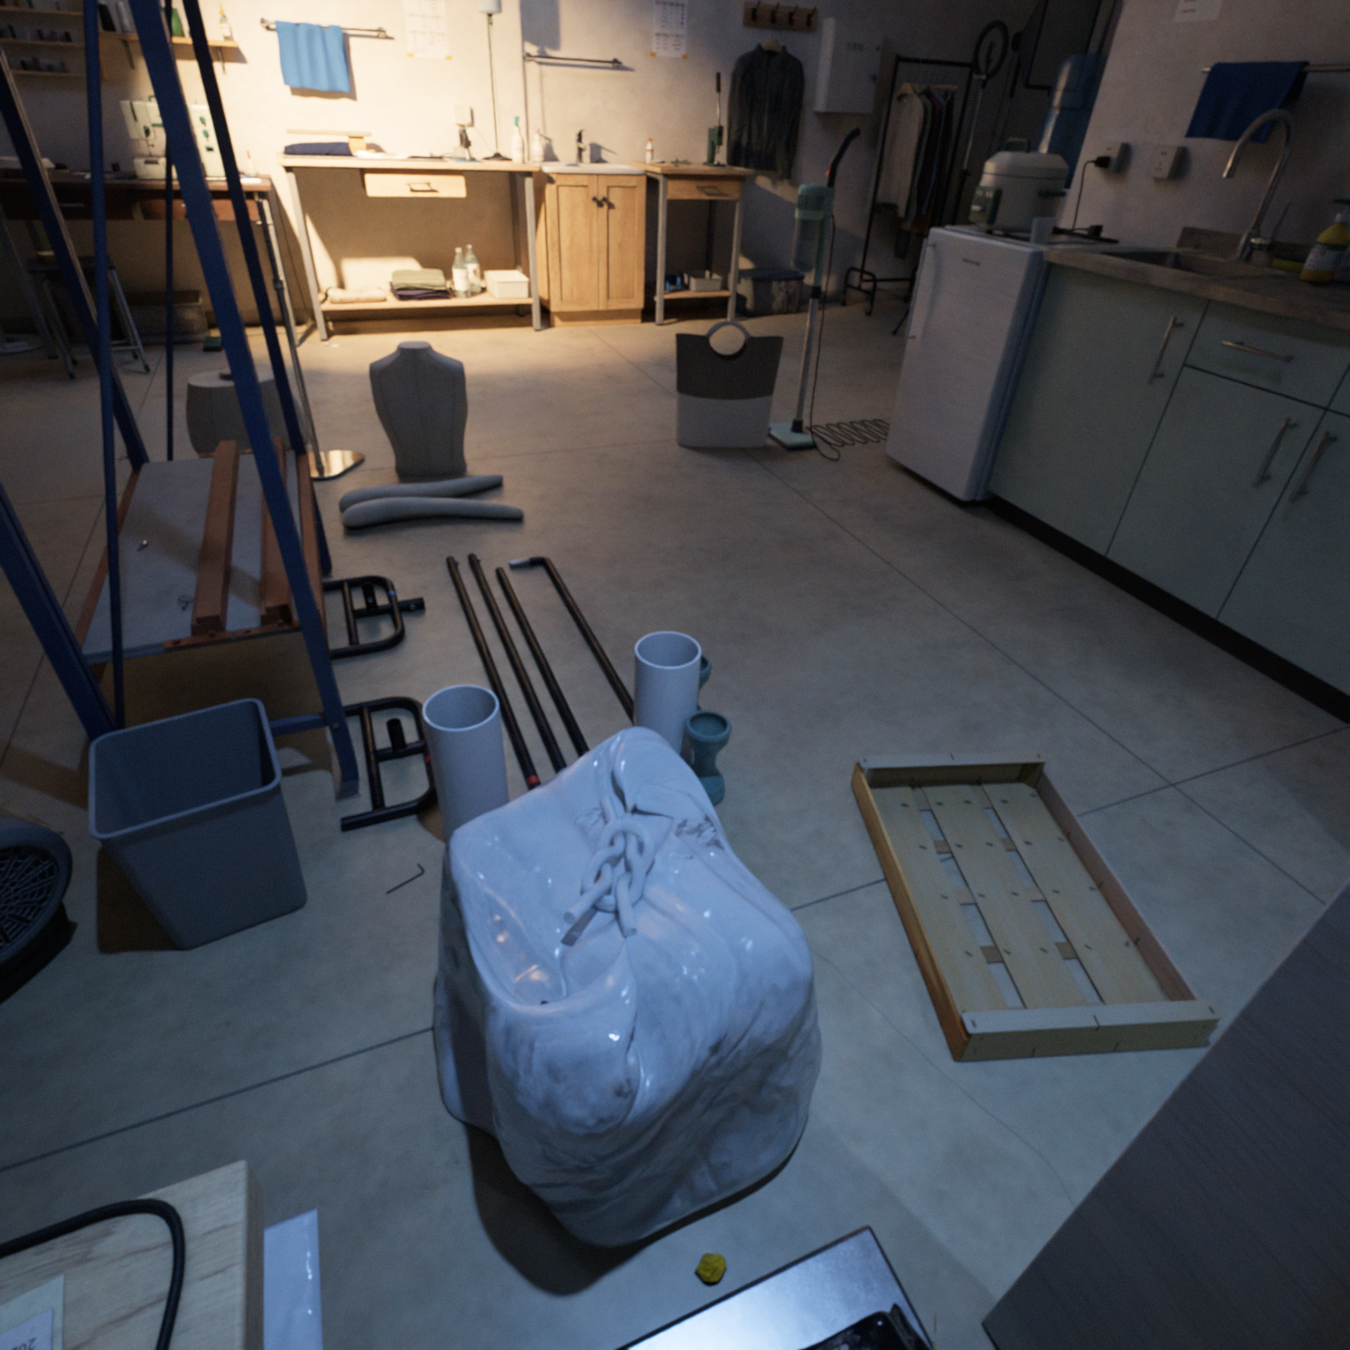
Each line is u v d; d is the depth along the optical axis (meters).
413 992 1.247
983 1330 0.931
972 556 2.575
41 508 2.561
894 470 3.167
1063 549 2.608
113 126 3.922
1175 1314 0.657
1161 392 2.146
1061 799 1.582
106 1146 1.049
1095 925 1.399
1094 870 1.479
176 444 3.056
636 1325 0.920
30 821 1.140
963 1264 0.983
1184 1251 0.634
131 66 3.826
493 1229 0.992
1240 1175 0.573
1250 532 2.001
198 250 1.045
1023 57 4.949
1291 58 2.161
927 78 5.266
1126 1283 0.701
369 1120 1.090
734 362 3.101
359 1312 0.919
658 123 4.816
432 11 4.134
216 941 1.305
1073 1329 0.781
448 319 4.922
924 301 2.820
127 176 3.774
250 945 1.302
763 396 3.200
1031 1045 1.180
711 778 1.581
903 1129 1.111
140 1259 0.291
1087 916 1.414
